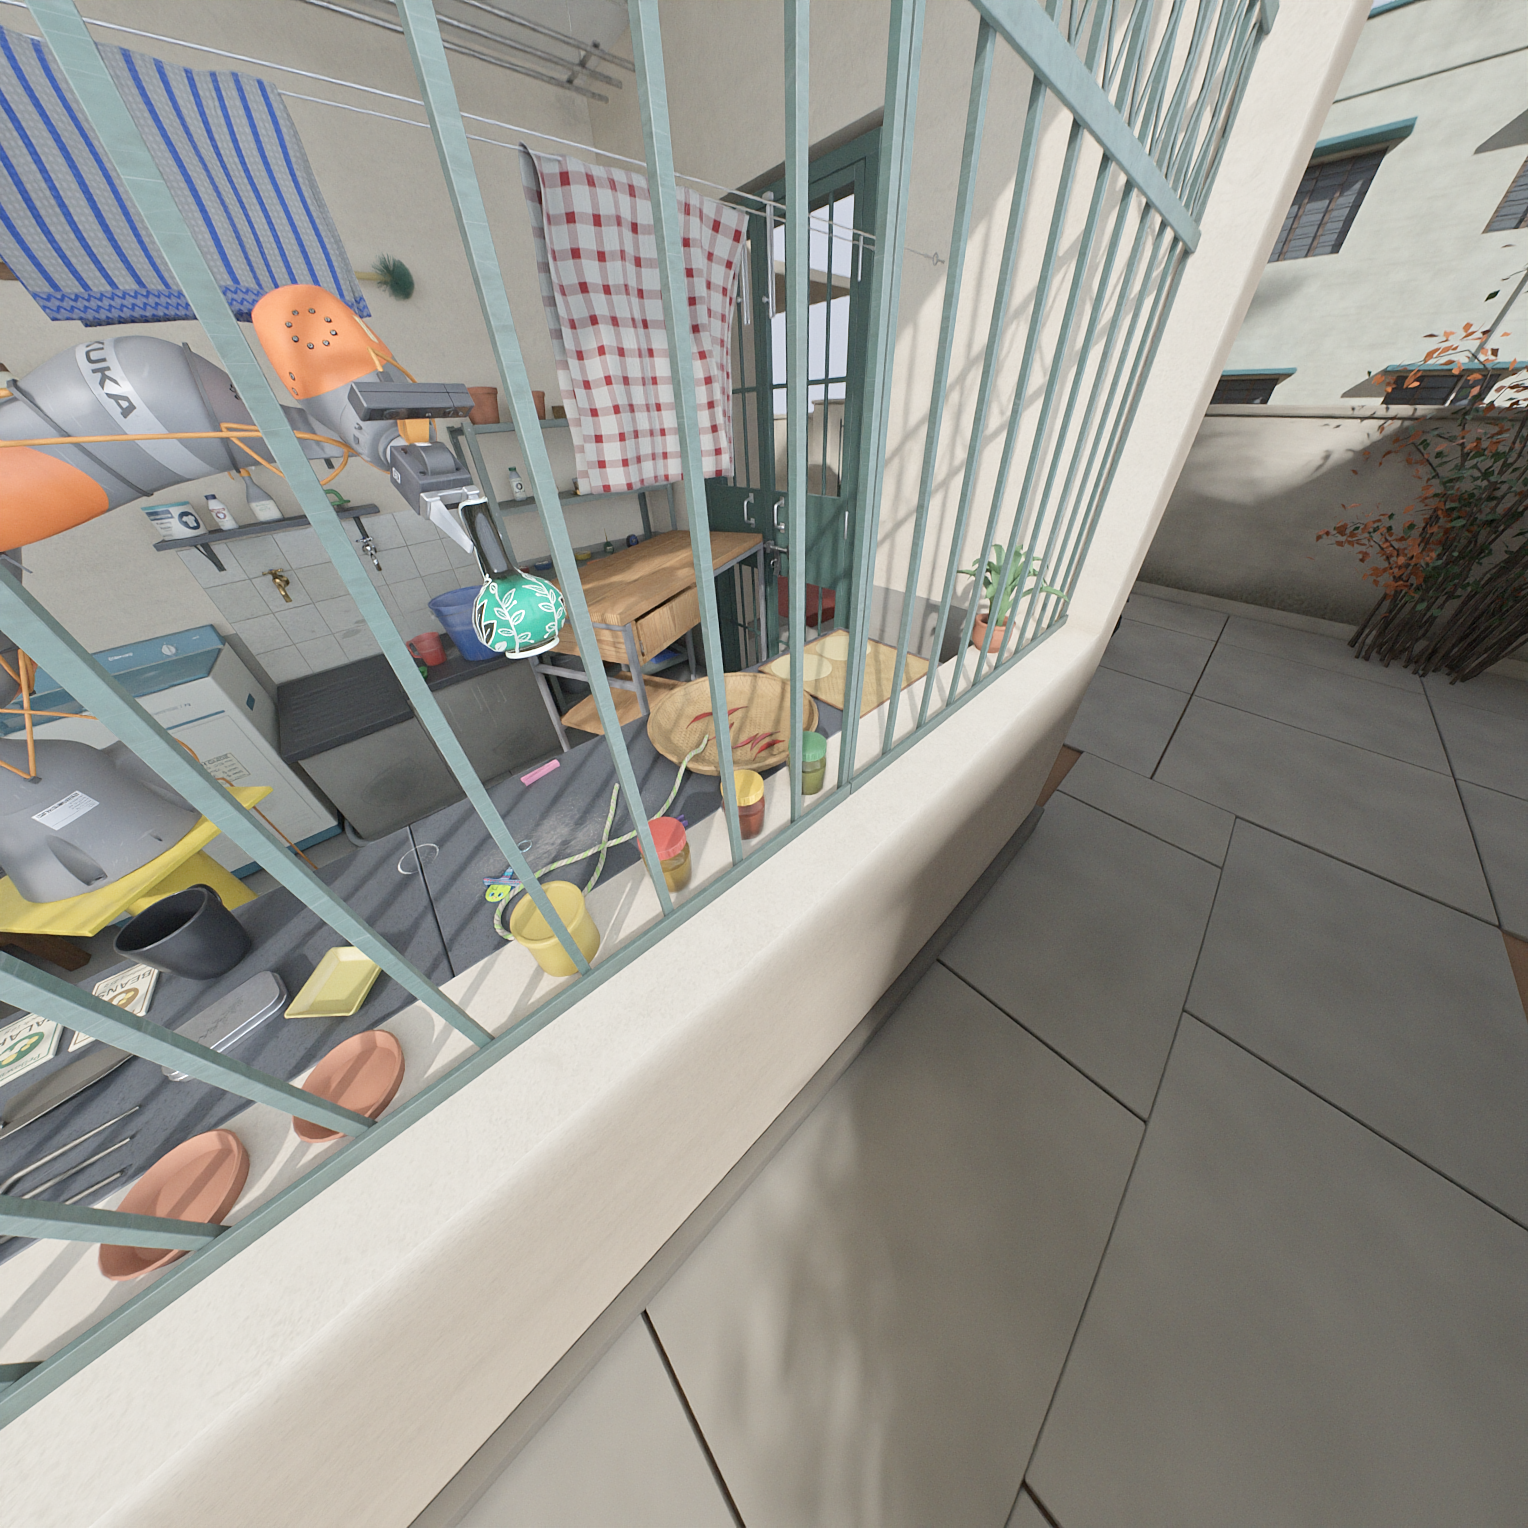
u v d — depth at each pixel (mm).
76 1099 413
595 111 1698
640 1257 824
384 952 320
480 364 1881
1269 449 3260
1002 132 916
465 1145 389
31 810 593
